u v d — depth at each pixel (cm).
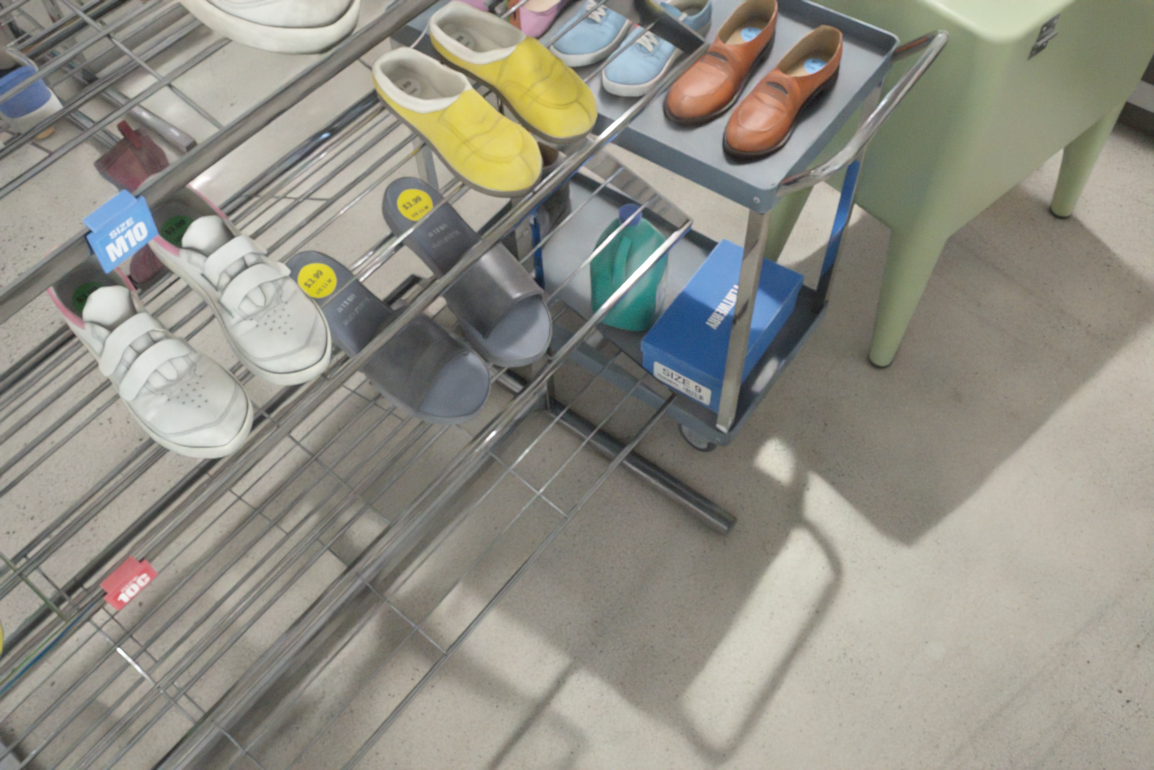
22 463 213.9
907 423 212.7
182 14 294.7
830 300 232.1
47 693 185.1
